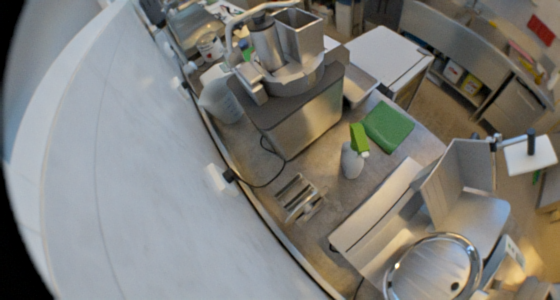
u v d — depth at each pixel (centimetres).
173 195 21.9
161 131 31.1
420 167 55.9
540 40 78.0
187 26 141.9
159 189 19.5
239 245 29.0
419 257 37.7
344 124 78.3
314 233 57.8
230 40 44.2
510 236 40.6
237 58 51.9
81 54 13.0
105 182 10.3
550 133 102.9
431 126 169.8
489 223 30.5
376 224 48.6
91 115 11.9
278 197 59.5
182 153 35.3
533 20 72.5
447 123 169.2
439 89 192.4
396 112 77.3
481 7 122.0
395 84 92.3
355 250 45.3
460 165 44.1
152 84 39.1
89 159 9.3
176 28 146.5
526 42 95.2
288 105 52.4
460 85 165.6
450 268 28.8
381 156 69.5
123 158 15.3
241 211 44.9
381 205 51.9
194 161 39.2
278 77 49.1
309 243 56.1
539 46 82.6
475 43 113.1
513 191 116.7
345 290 46.0
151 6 52.4
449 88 191.9
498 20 113.2
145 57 42.4
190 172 33.2
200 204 28.0
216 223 28.1
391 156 69.0
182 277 11.7
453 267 28.5
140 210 13.3
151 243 11.6
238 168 64.8
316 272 43.2
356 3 211.7
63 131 6.5
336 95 62.6
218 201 36.3
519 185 117.3
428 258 35.6
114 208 9.8
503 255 32.6
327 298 38.6
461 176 44.8
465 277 23.8
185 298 9.6
